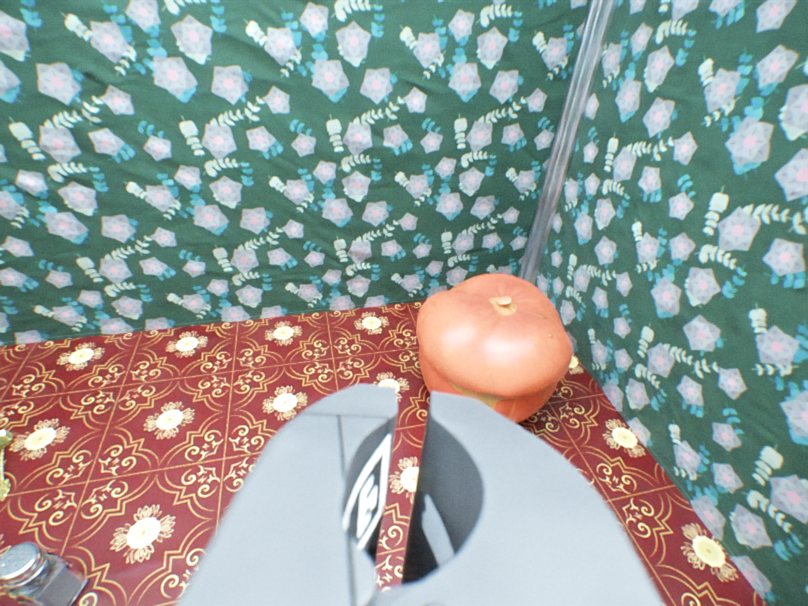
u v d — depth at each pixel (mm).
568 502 77
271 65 627
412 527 120
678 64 566
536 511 73
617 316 731
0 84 568
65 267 738
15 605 486
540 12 667
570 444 695
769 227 477
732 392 541
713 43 517
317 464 78
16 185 645
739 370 529
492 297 666
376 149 739
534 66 715
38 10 533
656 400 665
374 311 940
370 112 699
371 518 108
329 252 842
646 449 695
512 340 603
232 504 66
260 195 741
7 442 645
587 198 774
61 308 783
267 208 758
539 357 593
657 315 646
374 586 56
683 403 616
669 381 637
